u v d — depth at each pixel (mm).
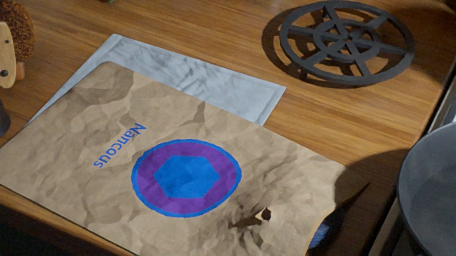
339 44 1128
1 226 1002
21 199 932
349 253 896
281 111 1057
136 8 1206
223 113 1045
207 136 1014
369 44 1130
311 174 944
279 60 1133
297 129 1034
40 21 1174
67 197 935
